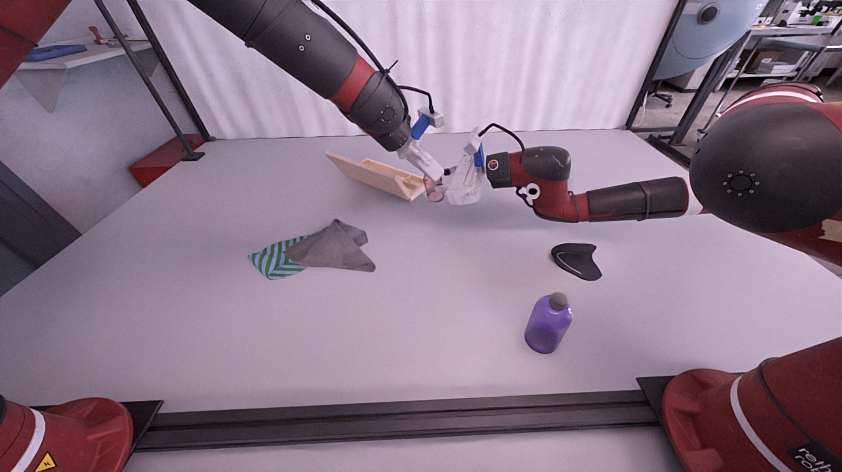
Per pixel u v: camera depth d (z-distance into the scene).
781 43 2.177
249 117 1.227
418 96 1.195
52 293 0.644
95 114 1.373
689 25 1.858
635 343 0.541
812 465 0.274
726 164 0.285
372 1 0.987
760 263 0.688
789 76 4.282
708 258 0.702
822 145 0.242
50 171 1.195
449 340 0.549
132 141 1.545
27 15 0.329
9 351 0.542
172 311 0.605
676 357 0.520
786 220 0.266
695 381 0.435
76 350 0.542
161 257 0.725
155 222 0.833
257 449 0.424
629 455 0.414
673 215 0.636
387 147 0.654
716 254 0.712
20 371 0.514
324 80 0.396
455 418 0.416
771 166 0.259
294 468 0.407
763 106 0.300
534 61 1.126
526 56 1.112
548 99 1.228
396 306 0.608
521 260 0.704
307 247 0.737
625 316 0.584
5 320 0.593
